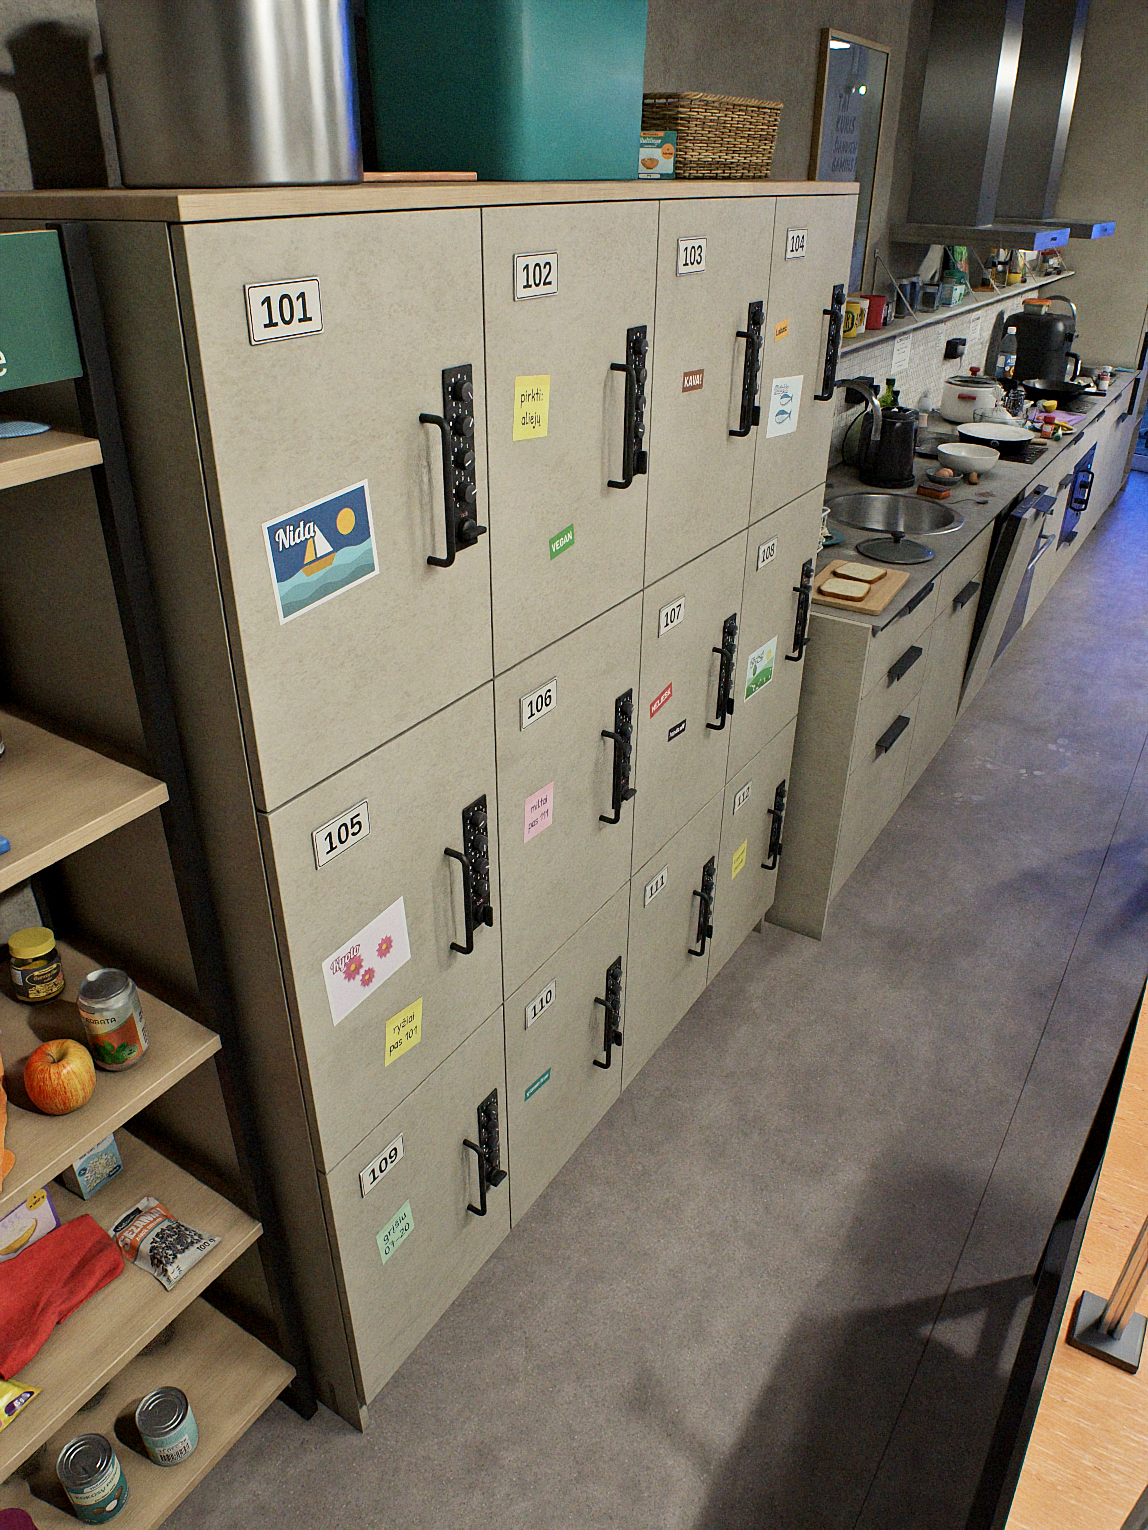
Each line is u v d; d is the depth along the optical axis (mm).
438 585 1256
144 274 886
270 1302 1698
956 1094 2396
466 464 1210
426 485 1187
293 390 988
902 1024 2593
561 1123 2027
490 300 1190
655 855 2054
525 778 1553
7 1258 1391
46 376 899
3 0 1087
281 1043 1307
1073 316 5470
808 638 2415
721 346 1702
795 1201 2146
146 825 1264
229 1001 1308
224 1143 1527
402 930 1390
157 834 1259
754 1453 1711
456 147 1361
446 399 1169
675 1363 1847
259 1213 1480
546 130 1361
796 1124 2321
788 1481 1671
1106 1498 840
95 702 1212
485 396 1235
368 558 1140
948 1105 2368
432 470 1189
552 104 1356
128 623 1048
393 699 1244
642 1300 1953
